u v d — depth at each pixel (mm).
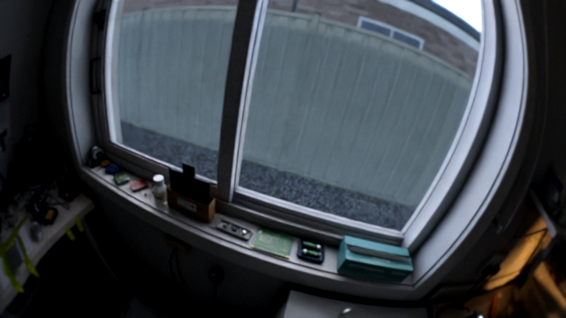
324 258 480
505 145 236
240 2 348
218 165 527
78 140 541
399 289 419
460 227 335
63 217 470
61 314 383
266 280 541
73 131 512
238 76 416
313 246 510
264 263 476
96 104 559
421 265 427
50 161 670
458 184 374
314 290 512
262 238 520
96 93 522
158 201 532
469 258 346
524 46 104
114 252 877
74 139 524
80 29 383
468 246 315
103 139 627
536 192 197
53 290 497
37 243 300
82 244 985
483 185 294
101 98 549
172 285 783
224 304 712
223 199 572
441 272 364
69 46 373
